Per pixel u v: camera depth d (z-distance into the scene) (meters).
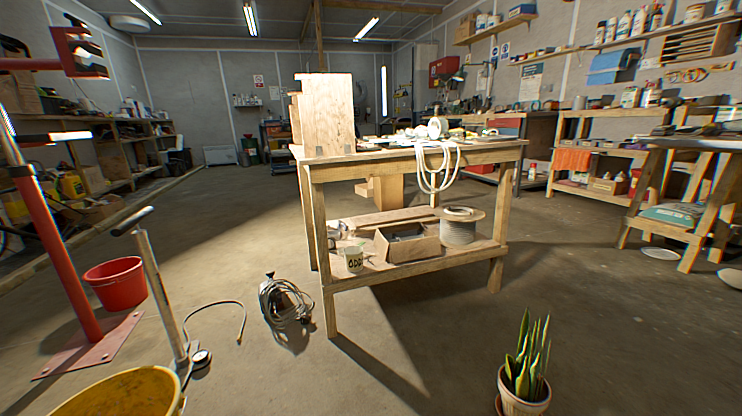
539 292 1.447
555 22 3.027
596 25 2.661
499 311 1.324
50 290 1.688
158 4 4.146
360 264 1.163
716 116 1.840
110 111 4.221
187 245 2.231
